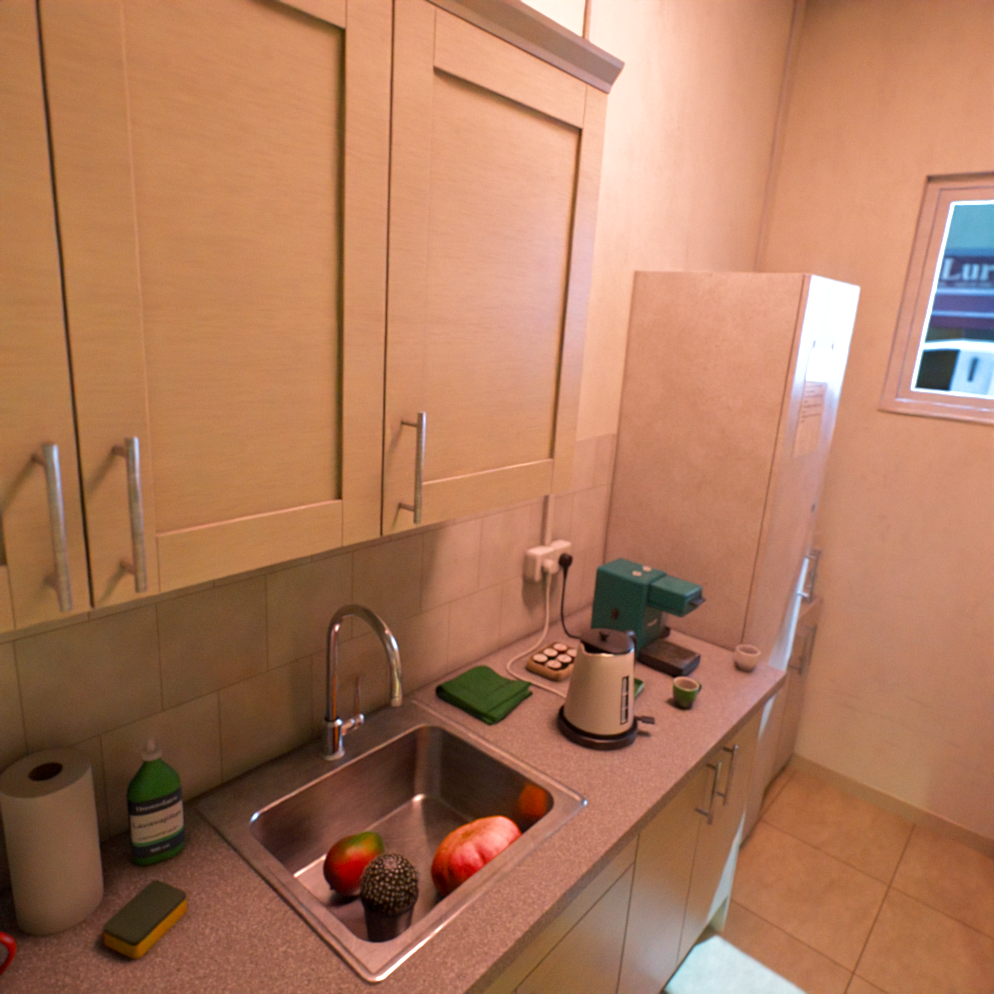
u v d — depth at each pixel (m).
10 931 0.992
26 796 0.934
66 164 0.643
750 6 2.207
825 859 2.473
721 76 2.164
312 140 0.831
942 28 2.263
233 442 0.839
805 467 2.023
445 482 1.126
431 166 0.975
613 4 1.697
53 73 0.621
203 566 0.836
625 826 1.278
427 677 1.706
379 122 0.887
